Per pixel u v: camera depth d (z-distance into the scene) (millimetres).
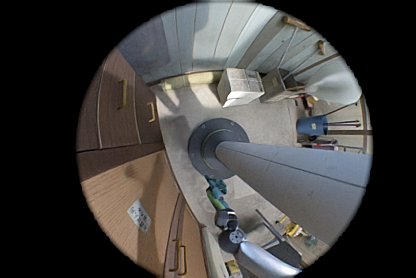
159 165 453
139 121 320
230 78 505
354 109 457
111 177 130
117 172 156
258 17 182
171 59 408
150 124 433
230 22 226
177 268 120
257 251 120
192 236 444
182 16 143
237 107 827
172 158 701
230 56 523
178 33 236
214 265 353
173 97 662
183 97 686
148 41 201
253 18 193
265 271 75
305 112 1175
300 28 179
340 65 106
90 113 76
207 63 562
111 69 109
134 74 256
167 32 204
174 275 100
